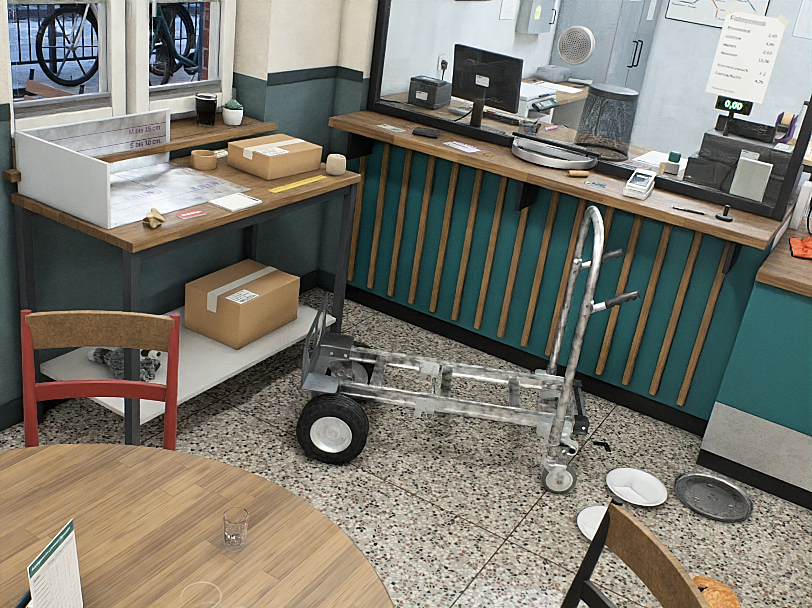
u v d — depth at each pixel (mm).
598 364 3633
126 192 2780
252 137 3570
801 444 3061
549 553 2729
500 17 5193
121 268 3169
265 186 3045
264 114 3589
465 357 3889
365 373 3324
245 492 1632
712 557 2818
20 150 2581
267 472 2917
